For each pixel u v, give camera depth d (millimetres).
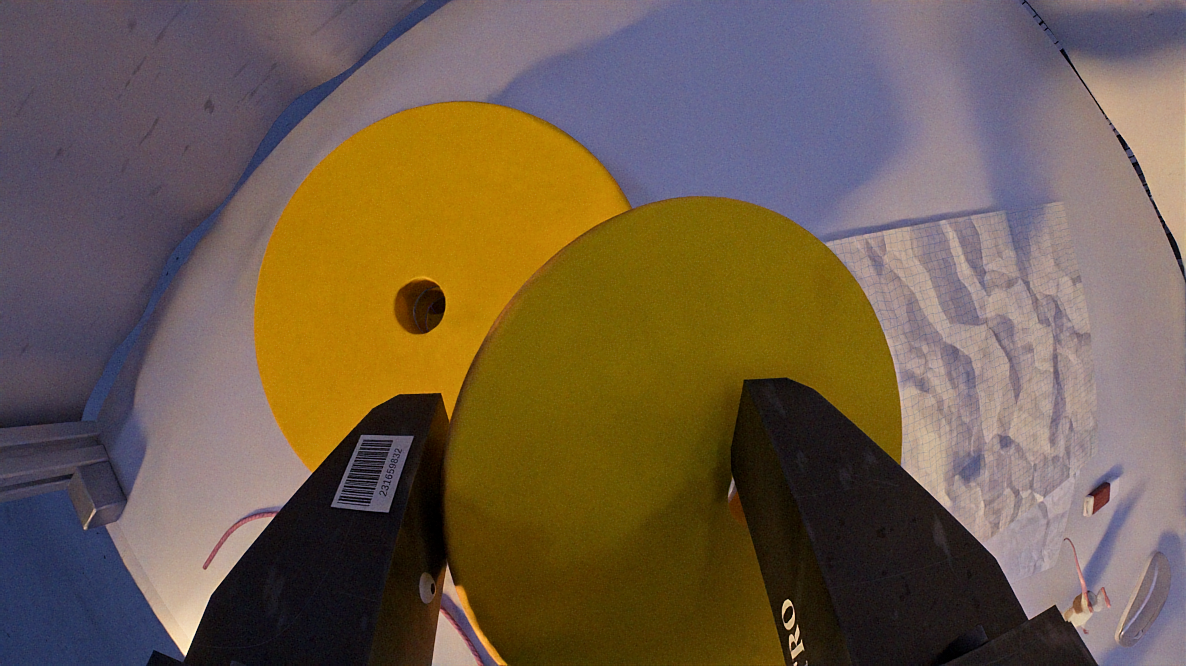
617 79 239
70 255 142
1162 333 238
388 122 153
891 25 249
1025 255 236
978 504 222
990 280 234
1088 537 221
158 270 222
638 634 96
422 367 146
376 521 68
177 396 220
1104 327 236
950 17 254
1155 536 220
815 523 67
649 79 240
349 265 149
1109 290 239
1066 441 226
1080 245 241
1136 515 222
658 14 244
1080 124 252
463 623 215
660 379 104
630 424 100
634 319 103
